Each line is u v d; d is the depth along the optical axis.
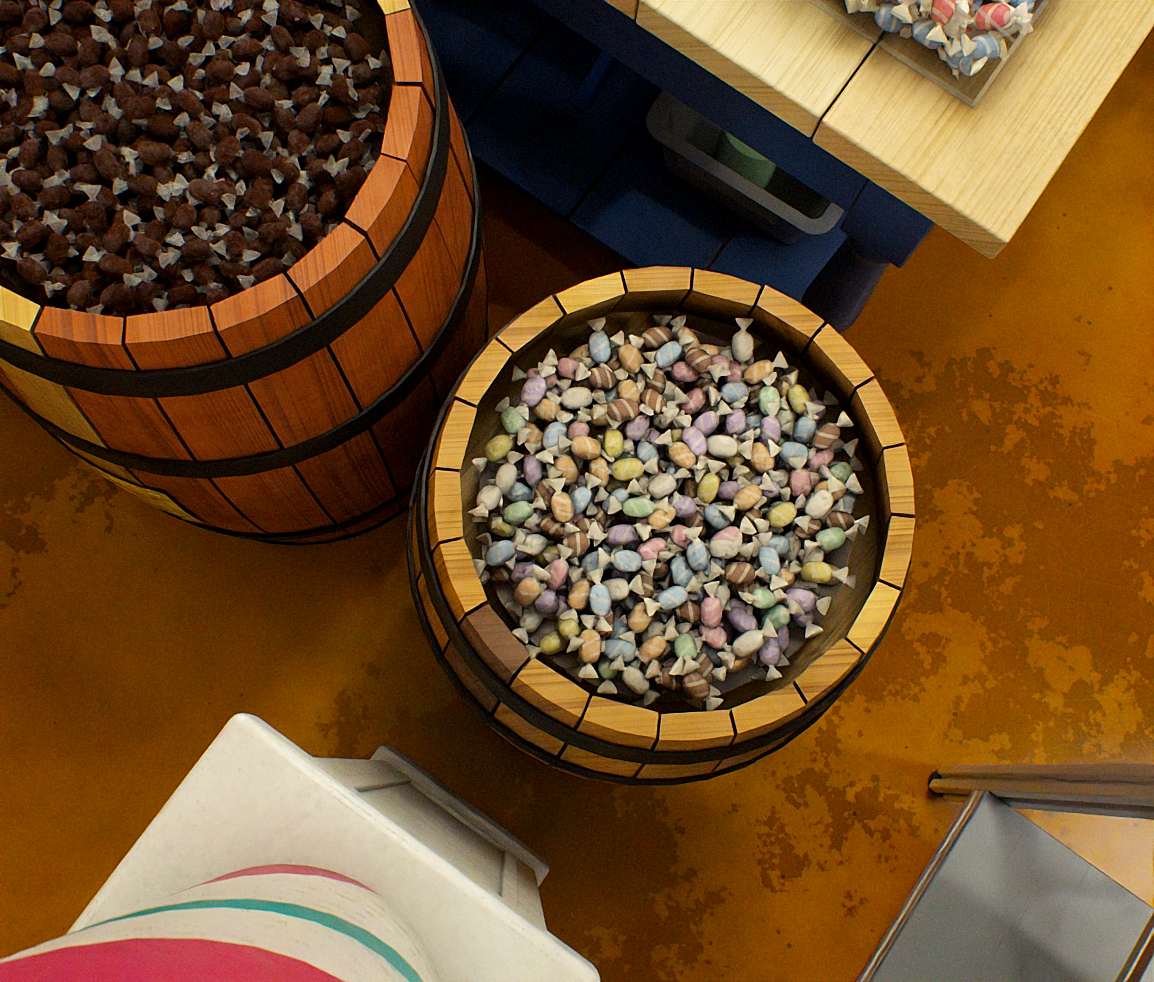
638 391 1.075
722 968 1.565
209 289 0.932
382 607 1.641
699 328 1.169
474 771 1.601
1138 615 1.698
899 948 1.362
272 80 0.967
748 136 1.126
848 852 1.605
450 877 0.695
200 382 0.932
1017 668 1.672
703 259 1.562
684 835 1.598
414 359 1.103
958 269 1.797
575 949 1.560
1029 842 1.396
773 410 1.075
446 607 1.027
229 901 0.514
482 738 1.611
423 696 1.618
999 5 0.913
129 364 0.905
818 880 1.595
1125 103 1.874
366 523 1.511
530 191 1.569
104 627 1.614
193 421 1.000
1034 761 1.646
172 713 1.595
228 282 0.943
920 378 1.757
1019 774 1.353
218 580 1.636
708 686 1.015
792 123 0.976
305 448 1.096
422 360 1.111
